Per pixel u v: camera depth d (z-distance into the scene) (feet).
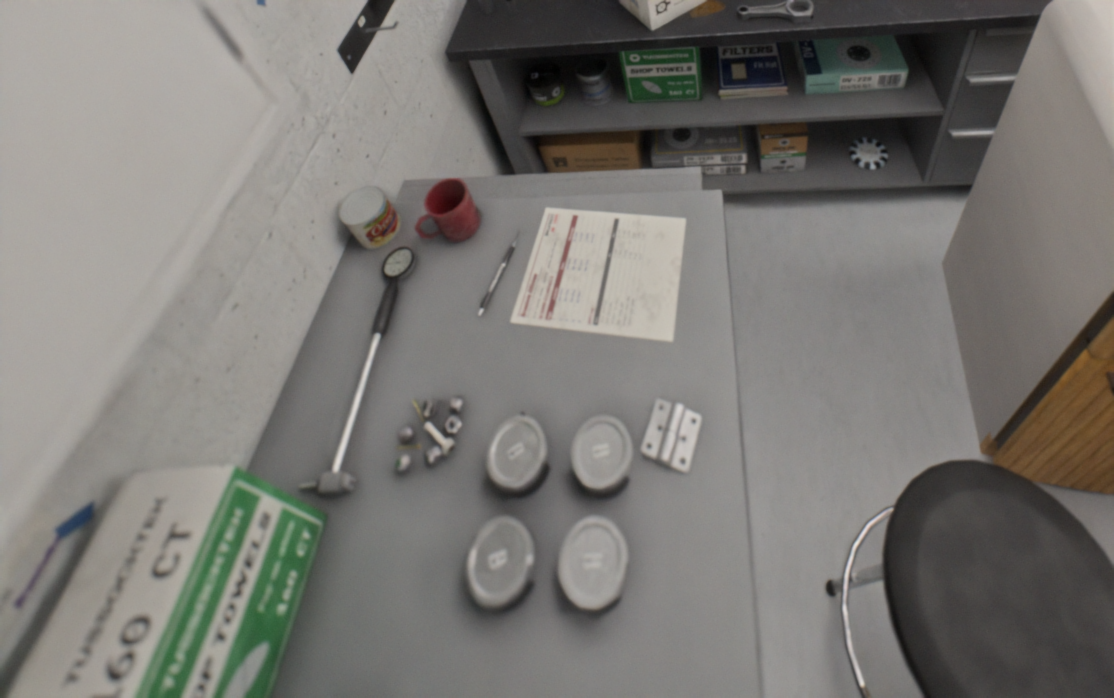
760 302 6.067
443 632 2.372
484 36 5.235
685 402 2.898
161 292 1.405
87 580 2.004
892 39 6.074
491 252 3.626
